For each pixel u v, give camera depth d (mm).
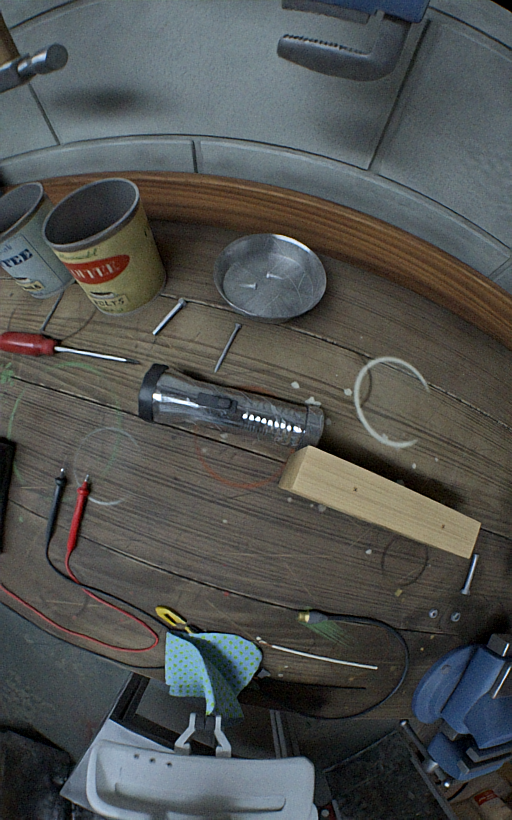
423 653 311
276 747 500
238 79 130
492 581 317
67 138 203
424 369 336
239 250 319
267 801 144
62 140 207
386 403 332
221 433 329
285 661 312
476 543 321
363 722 1120
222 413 283
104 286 272
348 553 321
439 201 202
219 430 301
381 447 329
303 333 341
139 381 333
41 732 1093
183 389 280
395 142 157
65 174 272
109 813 113
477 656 264
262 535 322
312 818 130
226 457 328
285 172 245
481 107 74
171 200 305
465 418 332
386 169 194
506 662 218
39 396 332
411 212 236
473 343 340
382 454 328
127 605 313
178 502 324
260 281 330
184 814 123
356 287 343
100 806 117
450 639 311
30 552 319
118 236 215
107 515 323
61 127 182
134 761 166
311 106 148
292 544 322
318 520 323
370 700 306
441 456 329
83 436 329
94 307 340
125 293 296
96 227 270
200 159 249
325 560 320
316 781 1084
